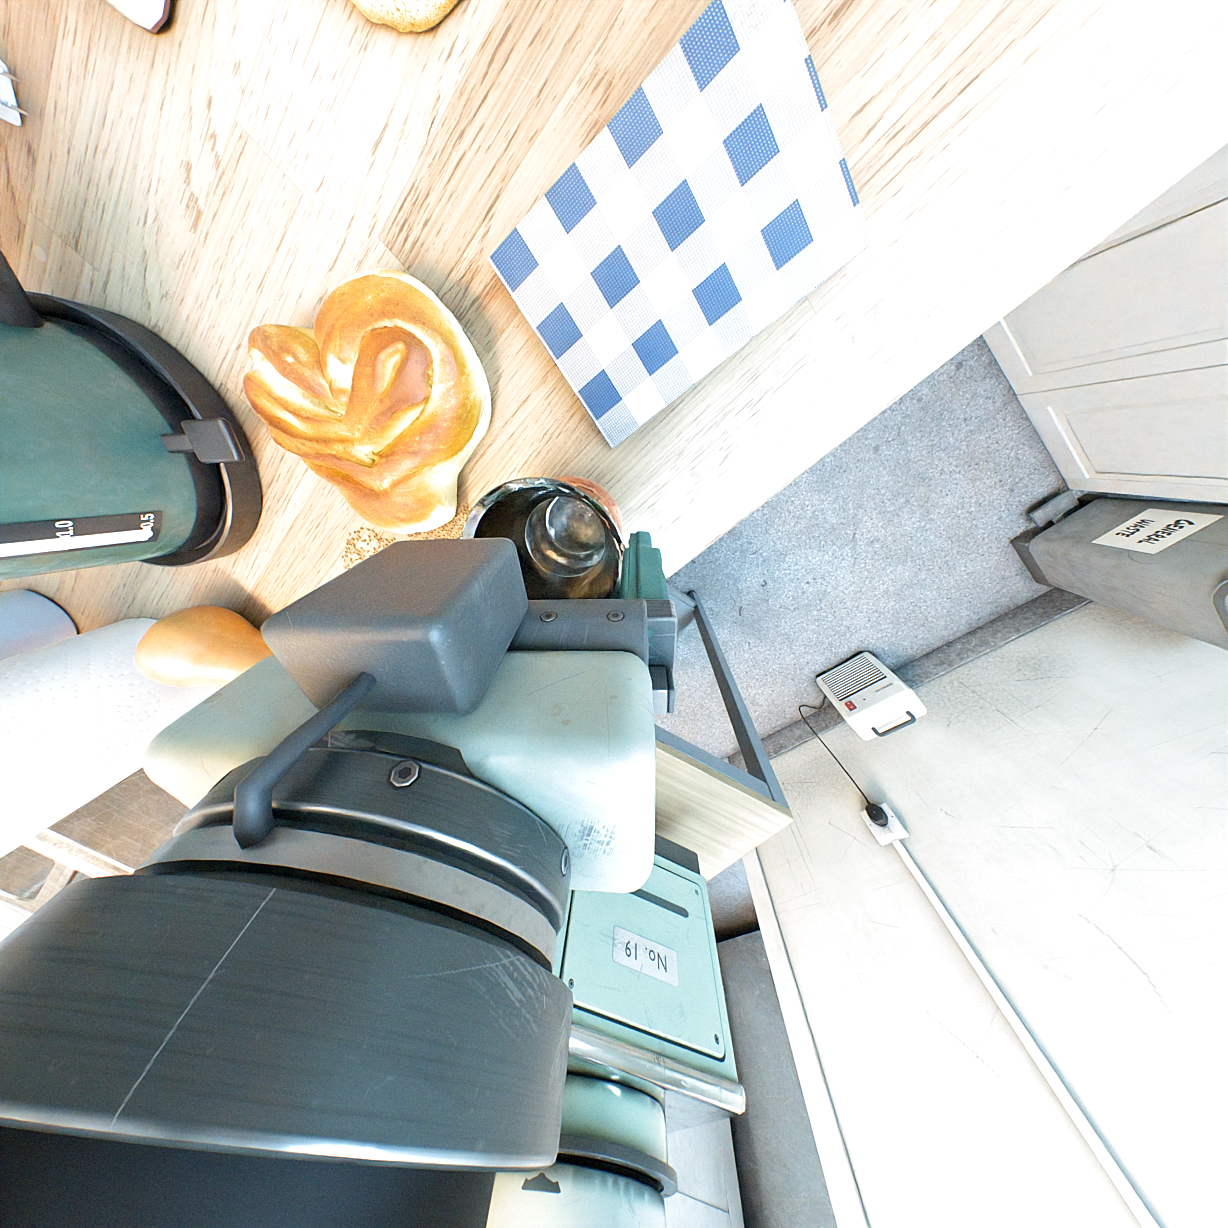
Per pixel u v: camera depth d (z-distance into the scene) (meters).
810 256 0.164
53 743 0.233
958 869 0.844
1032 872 0.765
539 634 0.077
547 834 0.052
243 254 0.197
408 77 0.163
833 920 0.934
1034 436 0.964
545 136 0.168
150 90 0.173
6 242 0.204
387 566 0.064
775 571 1.184
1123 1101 0.549
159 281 0.206
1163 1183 0.496
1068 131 0.154
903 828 0.949
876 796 1.066
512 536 0.187
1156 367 0.669
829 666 1.320
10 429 0.157
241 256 0.197
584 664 0.066
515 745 0.052
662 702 0.096
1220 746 0.715
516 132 0.168
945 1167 0.607
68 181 0.190
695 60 0.142
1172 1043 0.554
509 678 0.064
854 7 0.145
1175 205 0.524
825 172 0.152
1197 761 0.721
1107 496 1.009
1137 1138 0.526
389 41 0.159
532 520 0.232
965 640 1.202
